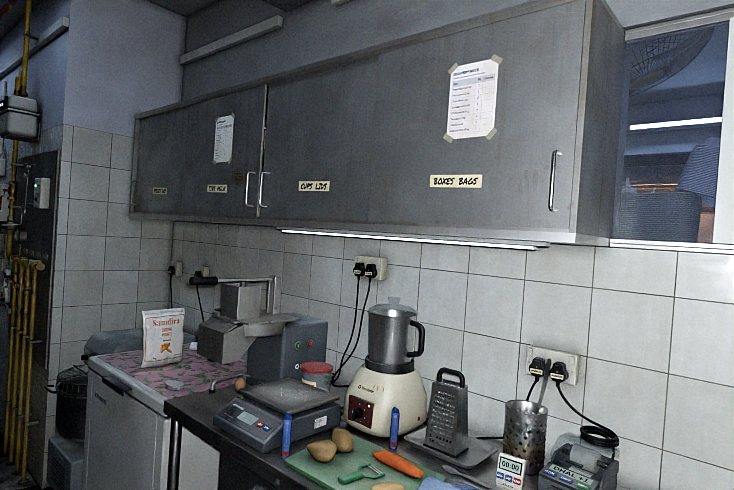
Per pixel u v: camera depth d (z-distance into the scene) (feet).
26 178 9.341
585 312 4.441
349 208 5.357
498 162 4.111
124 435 6.270
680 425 3.915
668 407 3.975
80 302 8.663
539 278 4.742
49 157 8.616
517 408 4.547
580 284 4.480
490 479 4.075
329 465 4.041
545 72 3.864
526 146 3.948
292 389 5.001
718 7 3.856
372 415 4.689
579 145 3.652
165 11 9.508
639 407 4.117
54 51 8.783
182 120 8.045
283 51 7.633
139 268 9.433
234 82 8.554
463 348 5.280
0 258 10.548
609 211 4.337
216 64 8.990
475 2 5.334
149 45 9.313
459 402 4.466
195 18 9.595
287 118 6.157
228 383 6.388
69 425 7.619
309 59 7.200
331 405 4.845
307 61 7.229
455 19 5.502
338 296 6.609
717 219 3.818
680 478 3.902
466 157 4.322
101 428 6.800
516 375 4.863
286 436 4.177
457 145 4.389
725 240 3.779
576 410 4.321
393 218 4.861
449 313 5.416
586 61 3.639
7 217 9.720
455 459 4.230
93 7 8.527
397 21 6.079
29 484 8.473
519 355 4.854
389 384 4.760
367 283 6.260
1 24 10.864
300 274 7.161
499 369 4.989
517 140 4.003
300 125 5.978
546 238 3.796
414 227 4.663
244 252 8.156
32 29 9.881
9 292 9.879
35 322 8.834
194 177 7.598
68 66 8.288
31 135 9.075
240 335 5.194
